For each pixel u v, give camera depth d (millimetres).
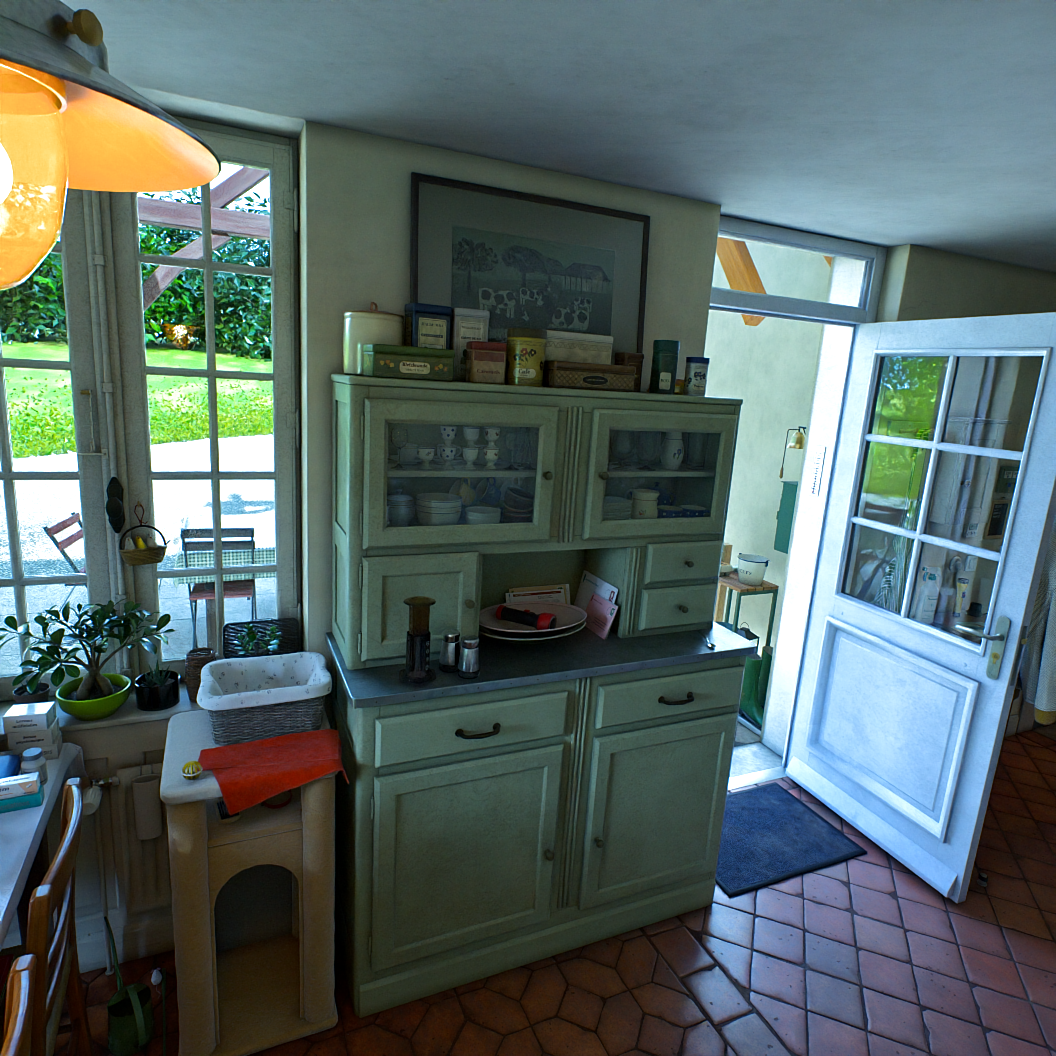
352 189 1892
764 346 4259
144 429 1948
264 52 1425
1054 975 2255
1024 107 1456
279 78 1551
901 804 2737
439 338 1928
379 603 1844
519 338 1915
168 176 587
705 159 1914
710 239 2391
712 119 1628
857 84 1399
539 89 1521
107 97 508
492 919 2063
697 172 2033
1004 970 2262
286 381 2072
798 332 4007
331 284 1924
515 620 2159
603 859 2195
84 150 579
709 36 1246
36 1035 1273
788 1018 2038
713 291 2560
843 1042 1974
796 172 1976
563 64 1393
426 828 1896
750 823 2937
